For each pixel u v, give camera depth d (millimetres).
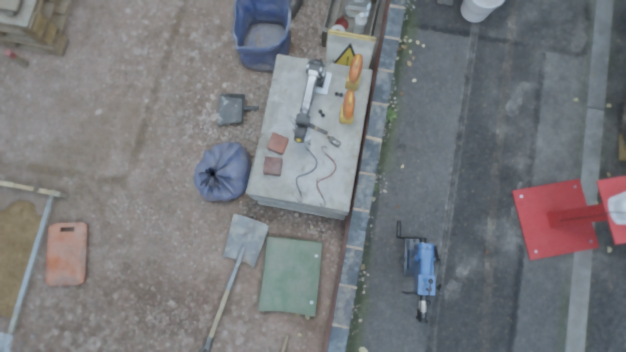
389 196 3207
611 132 3287
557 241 3134
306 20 3454
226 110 3321
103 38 3430
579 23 3442
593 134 3282
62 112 3327
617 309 3064
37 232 3139
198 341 3035
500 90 3347
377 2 3216
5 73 3379
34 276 3113
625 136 3184
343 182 2664
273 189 2658
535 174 3233
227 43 3423
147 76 3372
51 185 3228
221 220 3181
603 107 3318
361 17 3170
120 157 3265
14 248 3104
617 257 3126
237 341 3035
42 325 3057
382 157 3259
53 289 3096
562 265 3117
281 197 2649
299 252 3080
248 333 3044
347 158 2690
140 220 3182
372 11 3454
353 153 2696
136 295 3089
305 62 2801
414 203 3198
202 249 3146
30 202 3206
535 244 3131
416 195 3208
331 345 2528
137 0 3487
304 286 3040
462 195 3207
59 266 3091
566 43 3413
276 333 3043
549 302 3073
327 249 3143
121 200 3206
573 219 2860
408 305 3072
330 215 3033
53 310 3074
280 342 3032
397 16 2888
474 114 3315
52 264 3094
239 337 3040
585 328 3039
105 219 3185
